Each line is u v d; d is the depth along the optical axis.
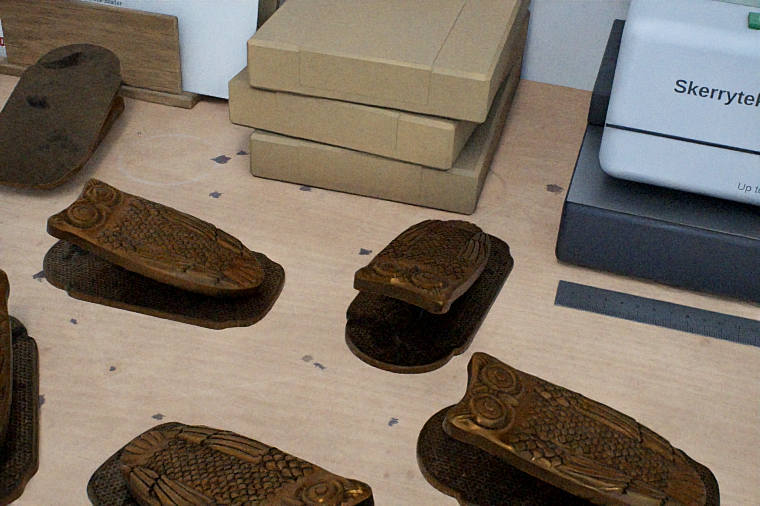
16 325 0.554
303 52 0.640
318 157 0.681
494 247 0.641
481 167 0.670
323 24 0.671
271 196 0.687
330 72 0.643
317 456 0.492
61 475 0.472
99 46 0.750
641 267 0.614
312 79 0.649
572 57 0.858
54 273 0.595
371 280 0.541
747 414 0.531
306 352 0.555
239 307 0.577
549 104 0.827
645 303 0.607
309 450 0.495
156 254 0.569
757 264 0.589
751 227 0.592
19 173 0.661
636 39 0.553
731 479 0.492
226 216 0.664
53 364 0.536
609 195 0.613
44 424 0.499
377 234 0.655
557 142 0.773
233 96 0.680
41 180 0.657
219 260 0.583
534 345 0.570
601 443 0.466
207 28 0.767
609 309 0.600
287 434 0.503
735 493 0.485
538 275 0.627
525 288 0.615
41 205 0.663
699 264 0.600
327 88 0.650
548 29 0.851
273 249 0.635
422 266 0.561
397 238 0.593
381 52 0.638
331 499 0.411
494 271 0.619
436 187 0.671
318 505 0.409
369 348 0.553
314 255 0.632
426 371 0.546
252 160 0.697
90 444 0.490
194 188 0.690
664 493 0.454
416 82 0.631
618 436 0.473
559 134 0.784
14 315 0.568
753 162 0.571
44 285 0.592
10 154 0.673
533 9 0.845
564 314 0.595
